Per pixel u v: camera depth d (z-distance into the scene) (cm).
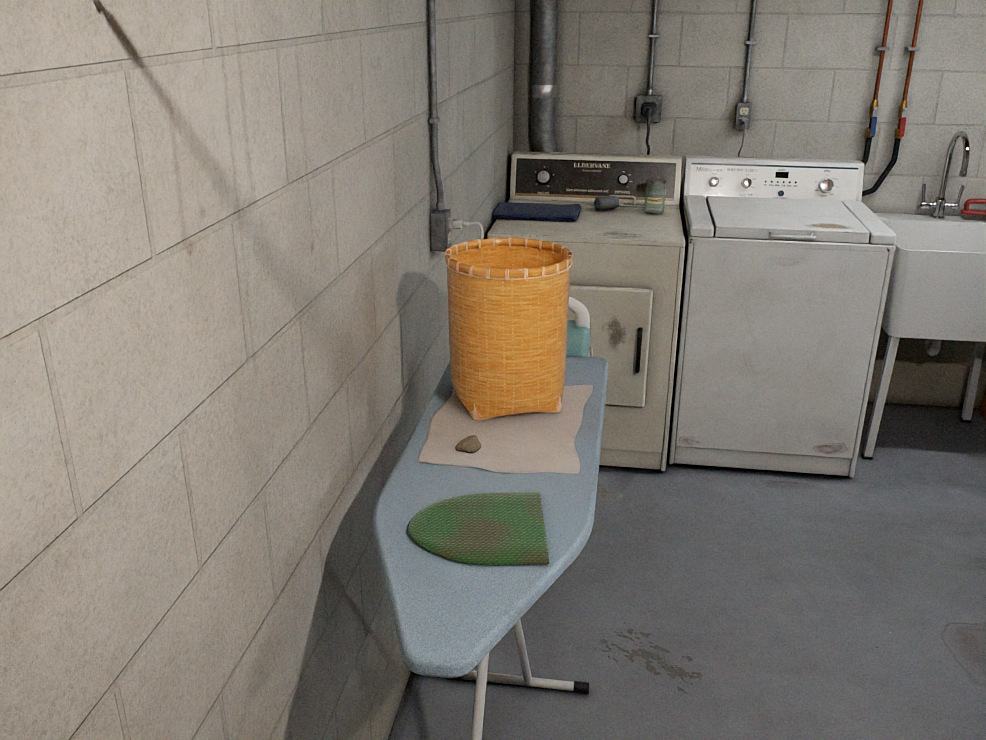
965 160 334.2
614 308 313.8
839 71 352.3
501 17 327.1
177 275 102.3
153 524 100.4
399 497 156.0
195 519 110.5
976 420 385.1
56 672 84.0
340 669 175.9
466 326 177.5
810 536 302.2
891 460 351.8
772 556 291.4
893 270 325.5
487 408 181.6
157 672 103.3
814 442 331.6
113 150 88.1
